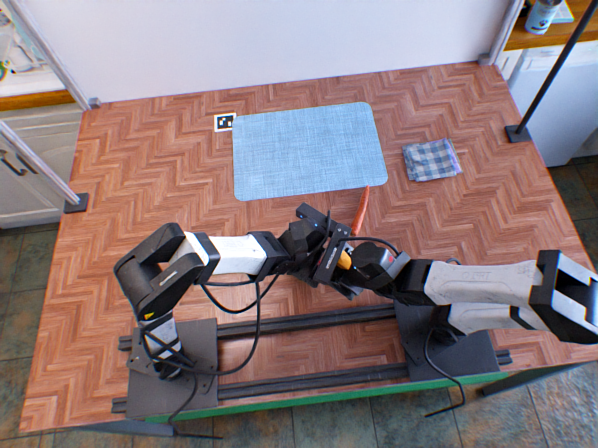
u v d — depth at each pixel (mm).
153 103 1371
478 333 941
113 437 1726
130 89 1348
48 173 1054
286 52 1291
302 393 930
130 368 936
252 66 1323
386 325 994
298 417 1732
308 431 1706
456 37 1313
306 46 1280
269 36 1235
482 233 1098
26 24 1097
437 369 889
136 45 1212
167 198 1192
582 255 1057
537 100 1114
